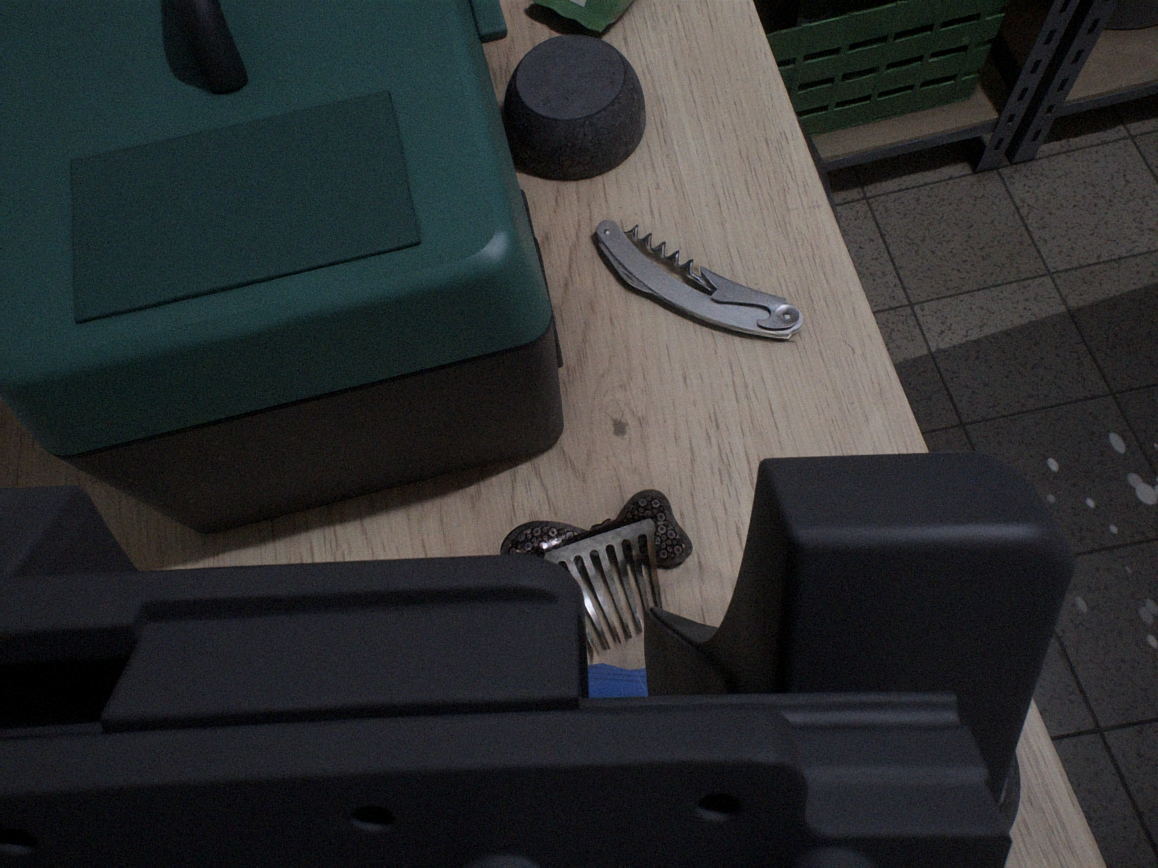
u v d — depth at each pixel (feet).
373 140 1.143
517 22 1.936
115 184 1.145
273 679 0.202
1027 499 0.238
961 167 5.028
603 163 1.730
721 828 0.189
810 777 0.200
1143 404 4.384
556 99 1.685
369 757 0.181
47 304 1.086
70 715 0.235
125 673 0.205
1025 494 0.240
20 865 0.191
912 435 1.481
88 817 0.184
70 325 1.071
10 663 0.215
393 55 1.208
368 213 1.096
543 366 1.257
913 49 4.332
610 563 1.434
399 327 1.105
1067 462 4.297
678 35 1.882
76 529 0.255
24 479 1.584
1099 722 3.839
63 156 1.178
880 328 4.665
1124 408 4.383
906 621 0.242
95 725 0.217
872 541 0.229
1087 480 4.255
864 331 1.567
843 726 0.212
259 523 1.514
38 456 1.600
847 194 5.020
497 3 1.398
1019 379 4.487
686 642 0.419
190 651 0.209
